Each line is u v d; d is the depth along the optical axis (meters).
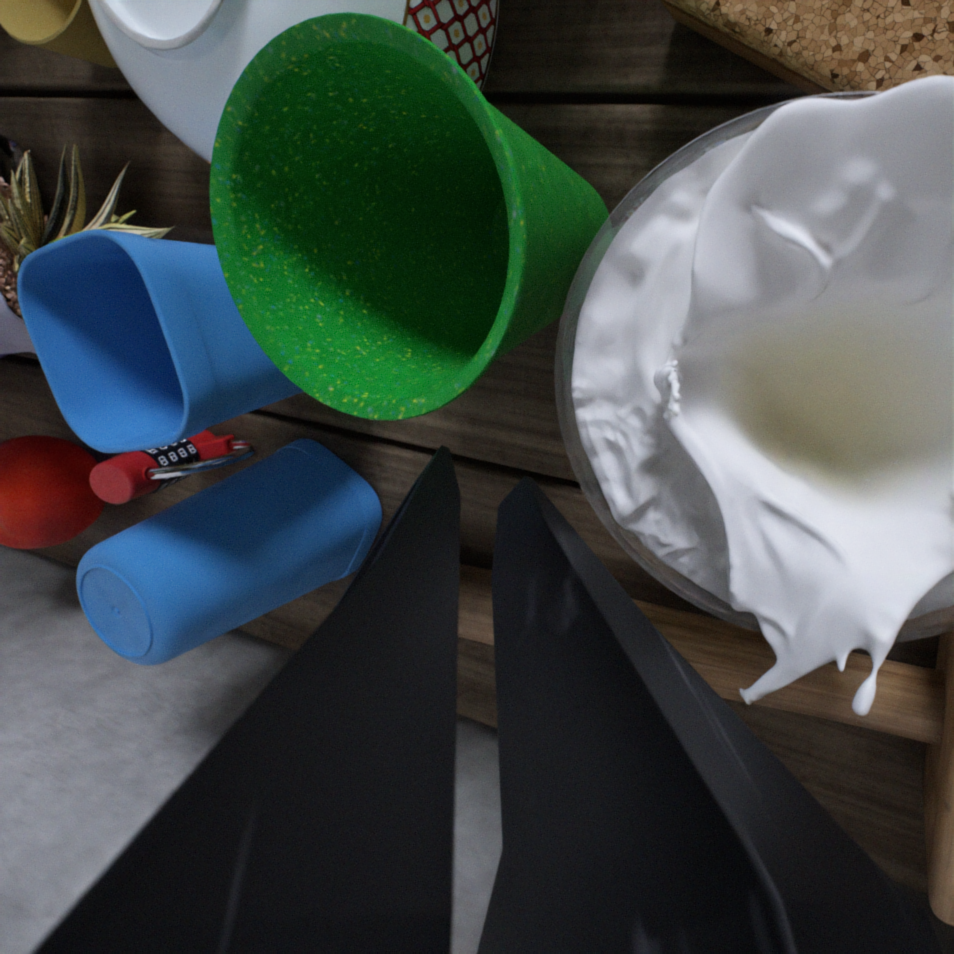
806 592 0.091
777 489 0.095
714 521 0.107
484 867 0.255
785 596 0.093
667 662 0.082
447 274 0.208
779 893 0.056
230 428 0.318
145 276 0.165
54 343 0.195
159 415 0.215
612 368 0.107
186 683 0.338
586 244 0.176
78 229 0.282
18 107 0.309
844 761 0.242
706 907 0.061
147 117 0.280
